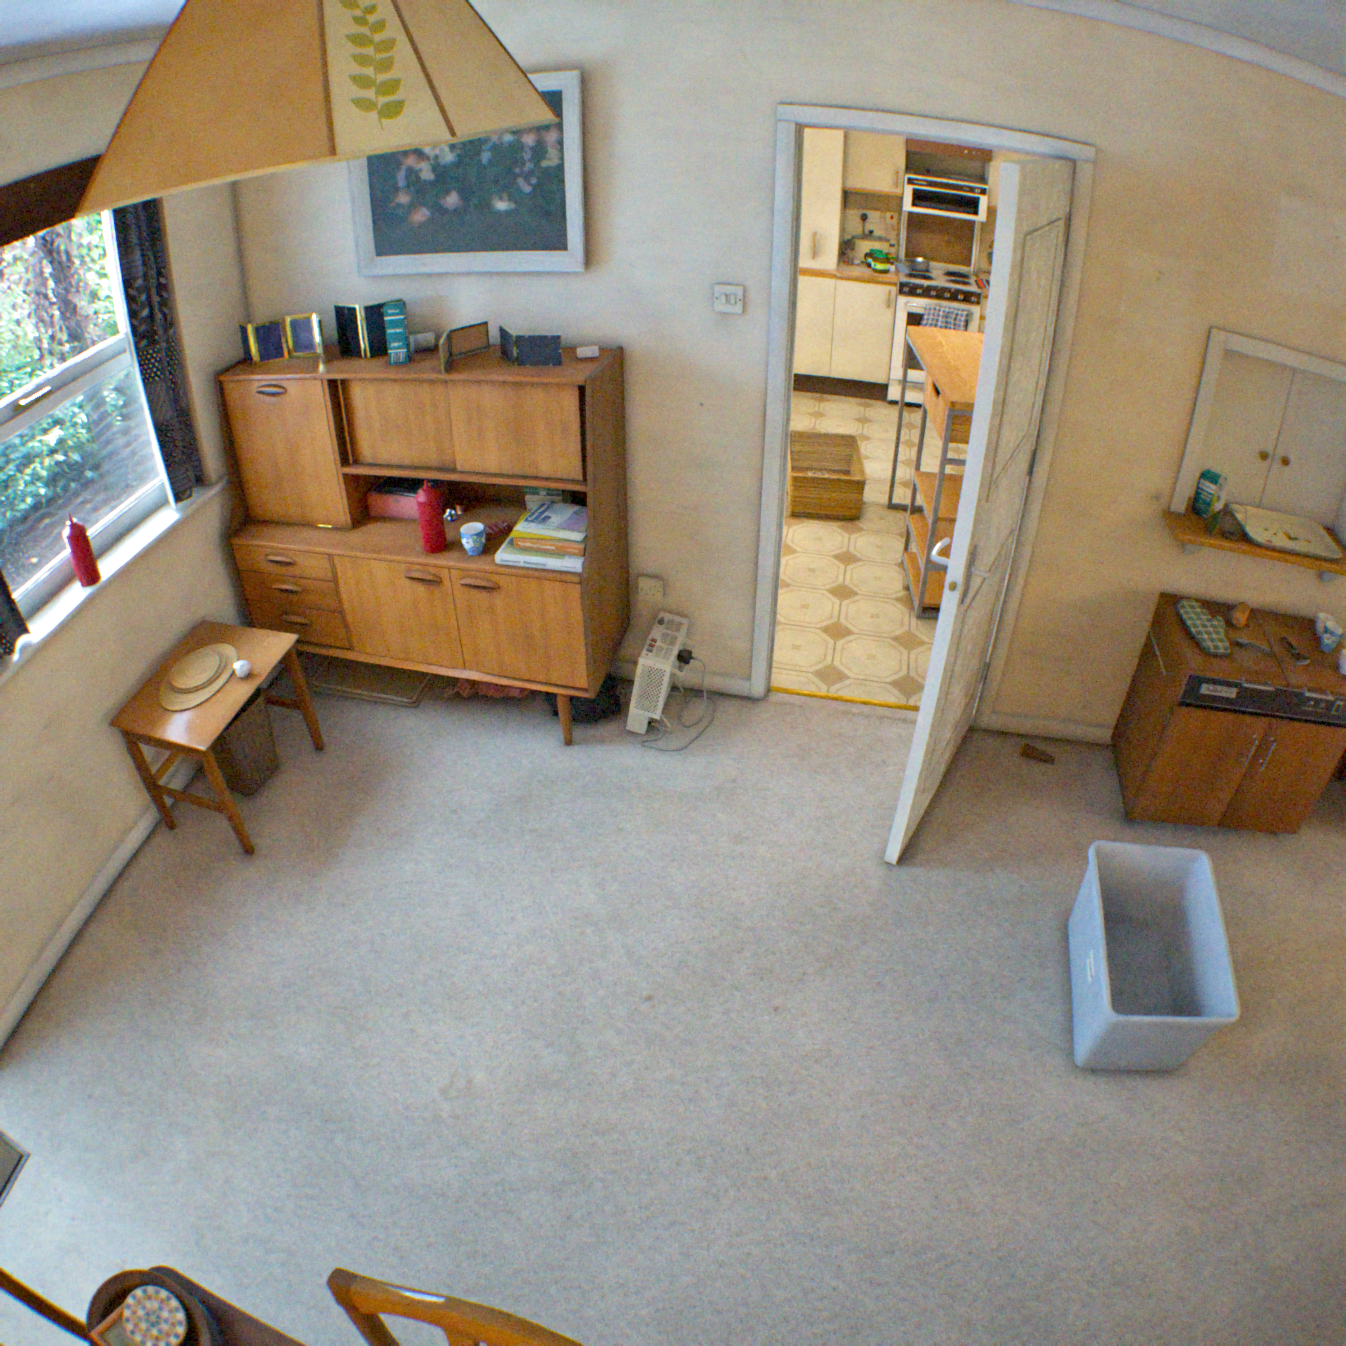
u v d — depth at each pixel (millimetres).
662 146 2231
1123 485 2495
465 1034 2132
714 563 3002
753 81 2067
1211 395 2238
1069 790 2865
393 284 2639
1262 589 2549
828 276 5356
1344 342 2007
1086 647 2852
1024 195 1547
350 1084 1972
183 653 2653
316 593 2885
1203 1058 1961
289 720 3135
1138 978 2212
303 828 2701
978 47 1864
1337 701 2206
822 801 2854
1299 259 1921
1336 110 1610
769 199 2265
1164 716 2432
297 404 2620
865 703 3252
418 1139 1864
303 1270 1520
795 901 2522
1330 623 2333
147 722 2365
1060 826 2731
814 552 4142
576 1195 1772
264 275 2693
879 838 2718
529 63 2137
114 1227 1487
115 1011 2036
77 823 2268
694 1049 2121
